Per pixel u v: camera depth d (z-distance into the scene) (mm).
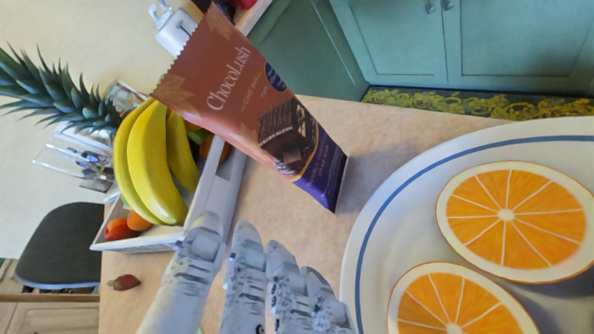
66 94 338
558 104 895
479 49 888
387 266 184
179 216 310
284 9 961
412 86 1357
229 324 59
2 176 899
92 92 360
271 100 158
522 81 895
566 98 889
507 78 919
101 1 908
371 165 246
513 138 164
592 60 711
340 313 89
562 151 149
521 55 822
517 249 120
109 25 946
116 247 419
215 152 348
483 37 841
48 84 308
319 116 338
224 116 130
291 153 177
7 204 934
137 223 460
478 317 117
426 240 177
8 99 843
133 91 638
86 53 931
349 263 190
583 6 624
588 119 142
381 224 196
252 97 144
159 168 287
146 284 408
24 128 893
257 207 326
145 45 1042
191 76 123
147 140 275
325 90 1288
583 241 107
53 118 349
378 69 1322
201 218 92
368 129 272
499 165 140
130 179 304
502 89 1039
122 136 293
